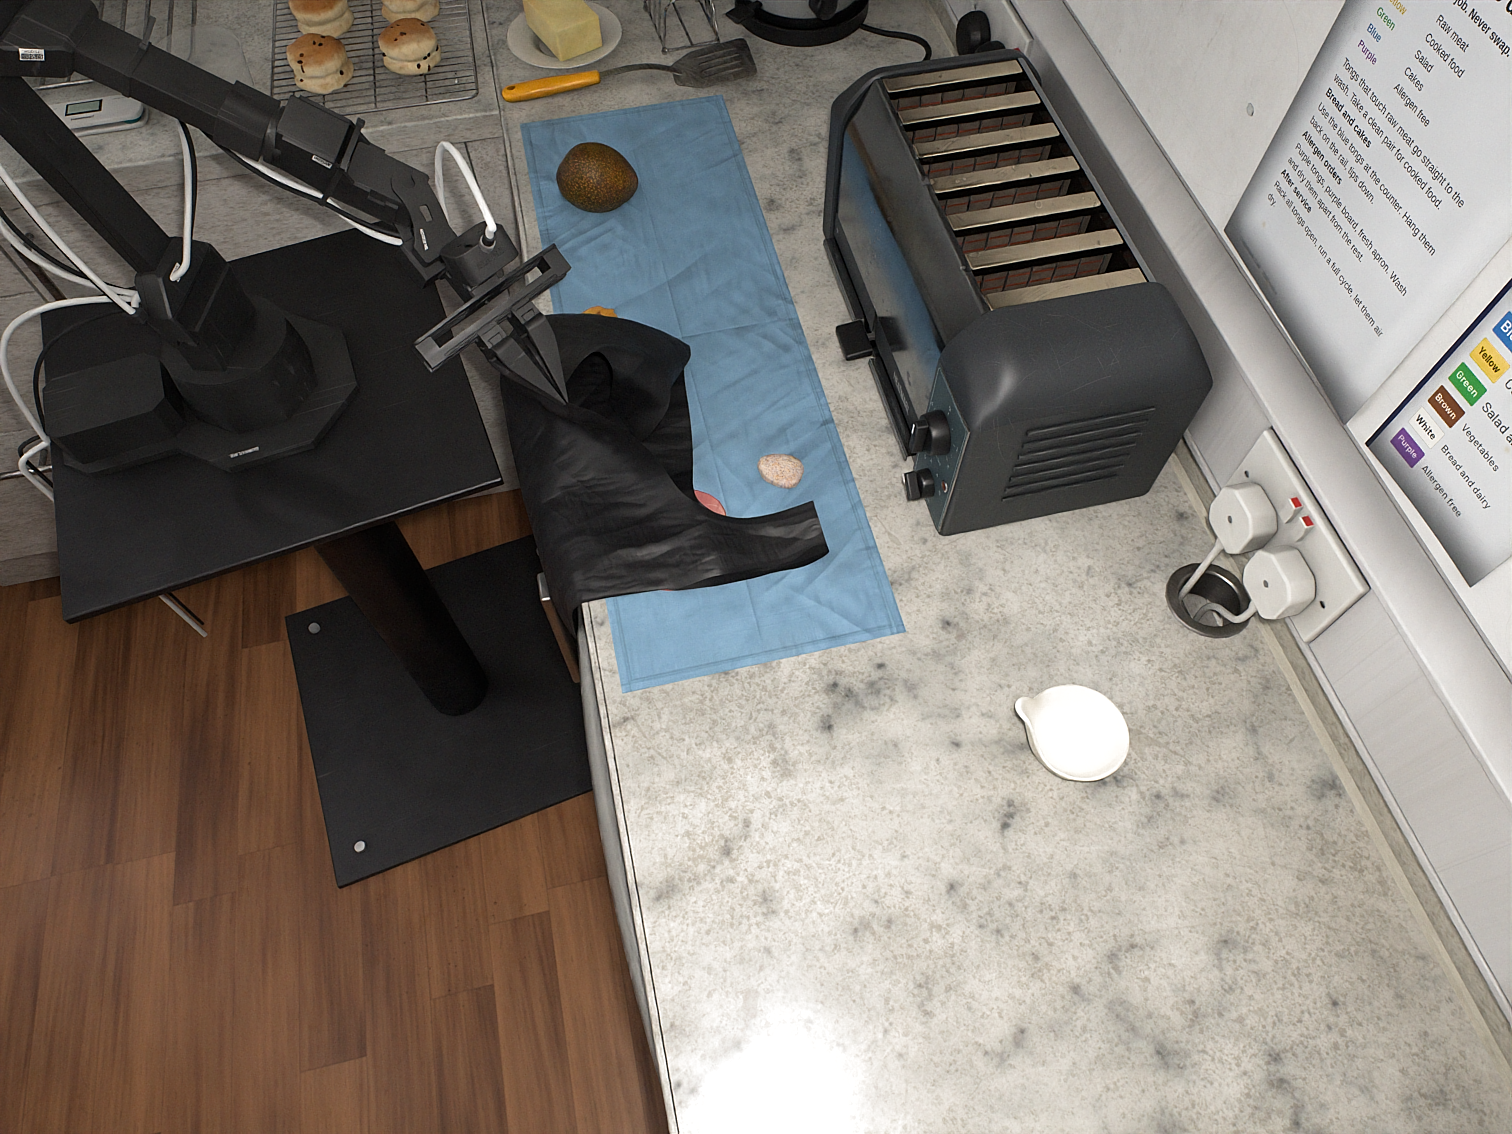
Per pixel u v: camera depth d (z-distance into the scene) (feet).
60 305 3.055
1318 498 2.384
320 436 3.454
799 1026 2.393
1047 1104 2.313
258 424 3.430
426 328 3.718
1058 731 2.752
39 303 4.428
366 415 3.514
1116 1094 2.324
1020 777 2.700
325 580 6.364
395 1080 4.958
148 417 3.317
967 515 2.934
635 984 2.631
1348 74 2.236
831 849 2.602
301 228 4.413
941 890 2.552
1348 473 2.401
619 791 2.678
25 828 5.575
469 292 2.718
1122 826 2.634
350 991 5.161
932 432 2.696
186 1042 5.041
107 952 5.252
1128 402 2.613
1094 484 2.934
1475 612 2.202
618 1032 5.069
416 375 3.605
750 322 3.511
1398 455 2.300
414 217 2.675
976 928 2.506
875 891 2.550
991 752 2.734
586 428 3.131
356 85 4.167
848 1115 2.301
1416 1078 2.342
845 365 3.418
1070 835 2.622
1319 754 2.734
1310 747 2.744
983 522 2.994
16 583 6.340
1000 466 2.739
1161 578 3.007
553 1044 5.041
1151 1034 2.387
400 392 3.566
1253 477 2.593
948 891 2.550
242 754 5.791
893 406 3.190
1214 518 2.663
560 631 3.680
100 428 3.278
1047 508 3.013
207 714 5.913
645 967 2.459
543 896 5.400
